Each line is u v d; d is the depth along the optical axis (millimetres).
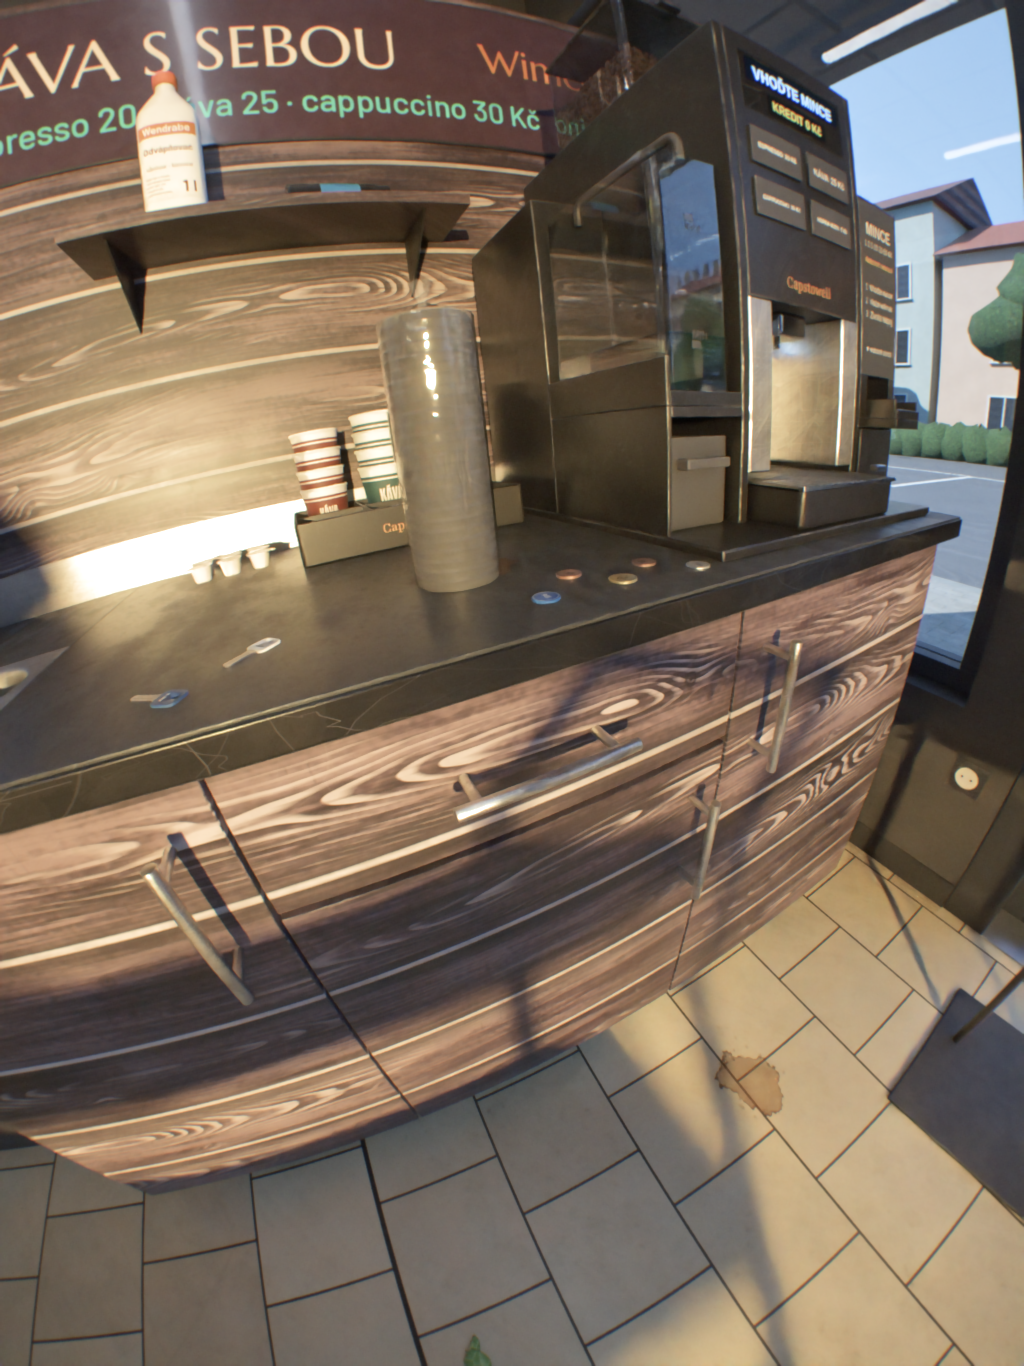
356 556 634
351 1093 504
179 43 406
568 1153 595
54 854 260
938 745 816
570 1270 434
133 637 441
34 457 574
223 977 302
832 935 861
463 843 403
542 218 525
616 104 439
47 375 541
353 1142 629
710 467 480
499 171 680
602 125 475
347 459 786
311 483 691
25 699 325
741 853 645
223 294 608
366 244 659
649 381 445
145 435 640
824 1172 477
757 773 572
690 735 477
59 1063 315
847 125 382
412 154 620
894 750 922
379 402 770
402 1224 508
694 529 520
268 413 707
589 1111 655
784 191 386
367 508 663
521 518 709
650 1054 730
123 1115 372
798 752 605
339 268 660
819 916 911
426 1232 497
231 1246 454
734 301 429
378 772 343
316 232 584
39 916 268
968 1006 619
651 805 495
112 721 273
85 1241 407
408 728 339
